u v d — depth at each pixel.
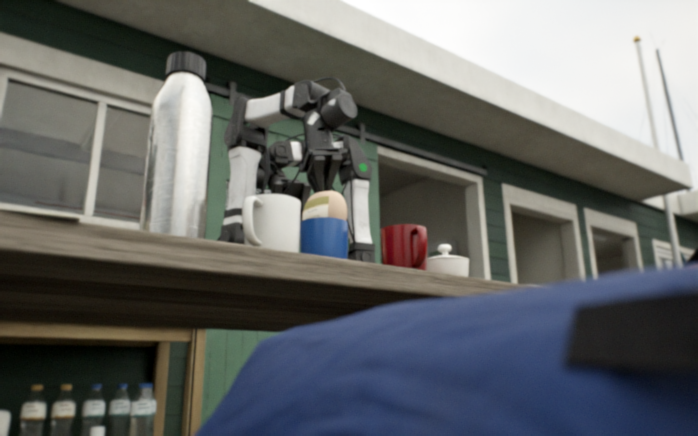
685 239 7.126
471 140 4.830
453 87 3.901
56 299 0.866
